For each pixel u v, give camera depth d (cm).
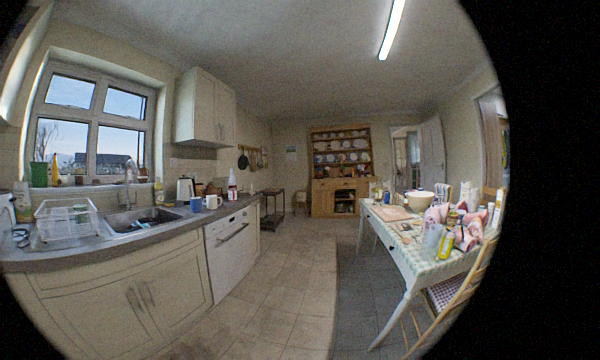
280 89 227.9
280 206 396.3
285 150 395.3
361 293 79.2
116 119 106.6
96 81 86.1
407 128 348.3
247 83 209.6
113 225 73.2
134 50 97.1
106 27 65.1
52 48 32.3
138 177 115.7
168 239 67.9
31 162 34.4
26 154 34.4
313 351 39.4
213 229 96.9
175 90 141.5
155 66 119.9
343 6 66.4
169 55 129.2
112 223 72.9
